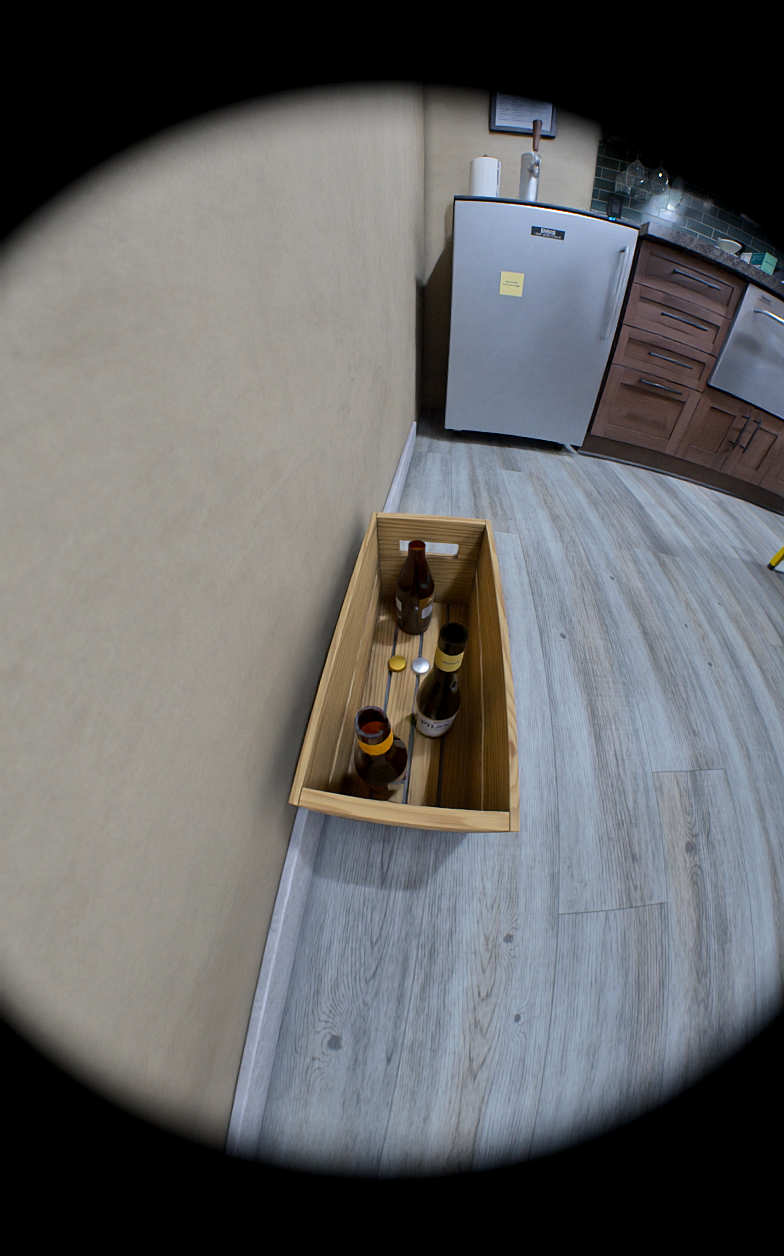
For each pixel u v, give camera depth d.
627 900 0.276
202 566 0.148
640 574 0.654
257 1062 0.146
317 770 0.270
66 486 0.069
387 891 0.321
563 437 1.034
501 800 0.237
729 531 0.811
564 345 0.763
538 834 0.351
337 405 0.301
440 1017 0.218
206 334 0.106
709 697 0.441
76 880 0.069
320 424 0.268
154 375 0.089
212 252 0.085
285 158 0.086
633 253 0.455
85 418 0.068
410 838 0.362
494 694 0.316
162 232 0.059
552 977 0.234
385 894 0.318
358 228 0.229
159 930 0.104
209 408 0.126
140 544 0.106
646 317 0.622
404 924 0.294
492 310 0.729
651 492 0.950
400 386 0.708
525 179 0.485
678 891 0.265
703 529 0.805
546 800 0.378
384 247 0.344
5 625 0.056
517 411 0.999
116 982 0.070
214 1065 0.108
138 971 0.083
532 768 0.408
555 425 1.005
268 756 0.242
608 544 0.728
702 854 0.287
